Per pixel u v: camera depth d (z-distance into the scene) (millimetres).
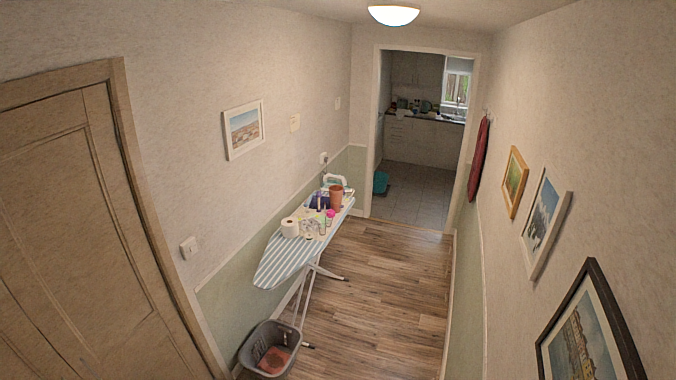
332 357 2017
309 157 2455
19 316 544
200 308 1417
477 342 1245
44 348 613
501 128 1708
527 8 918
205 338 1453
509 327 896
